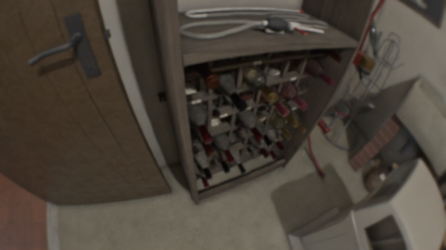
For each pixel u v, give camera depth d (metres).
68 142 0.489
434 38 0.373
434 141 0.373
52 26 0.240
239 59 0.509
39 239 0.668
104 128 0.490
